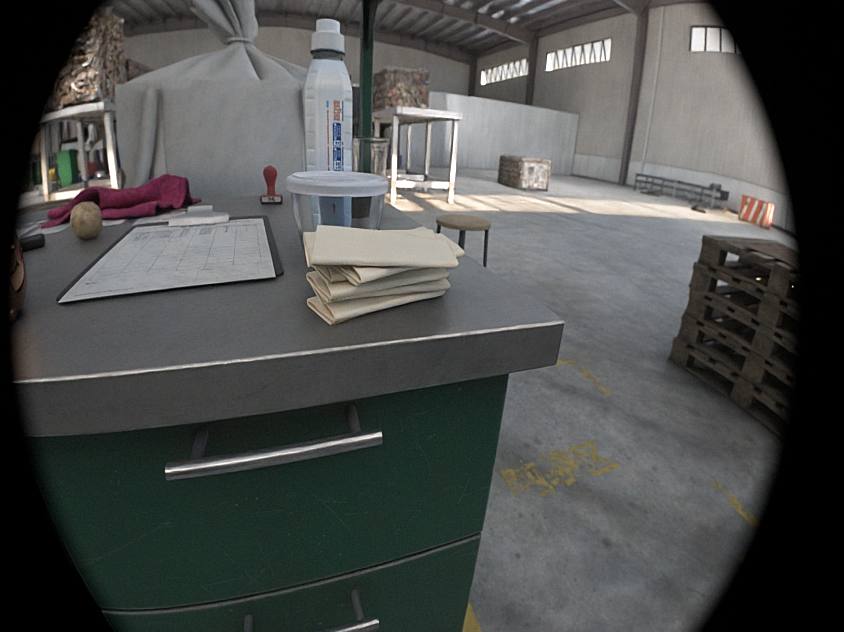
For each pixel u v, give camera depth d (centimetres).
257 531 33.1
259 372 23.9
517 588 95.5
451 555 44.0
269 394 24.7
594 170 2023.1
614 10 1714.7
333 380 25.9
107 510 27.4
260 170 130.7
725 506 115.6
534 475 132.3
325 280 28.6
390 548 39.8
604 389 183.3
